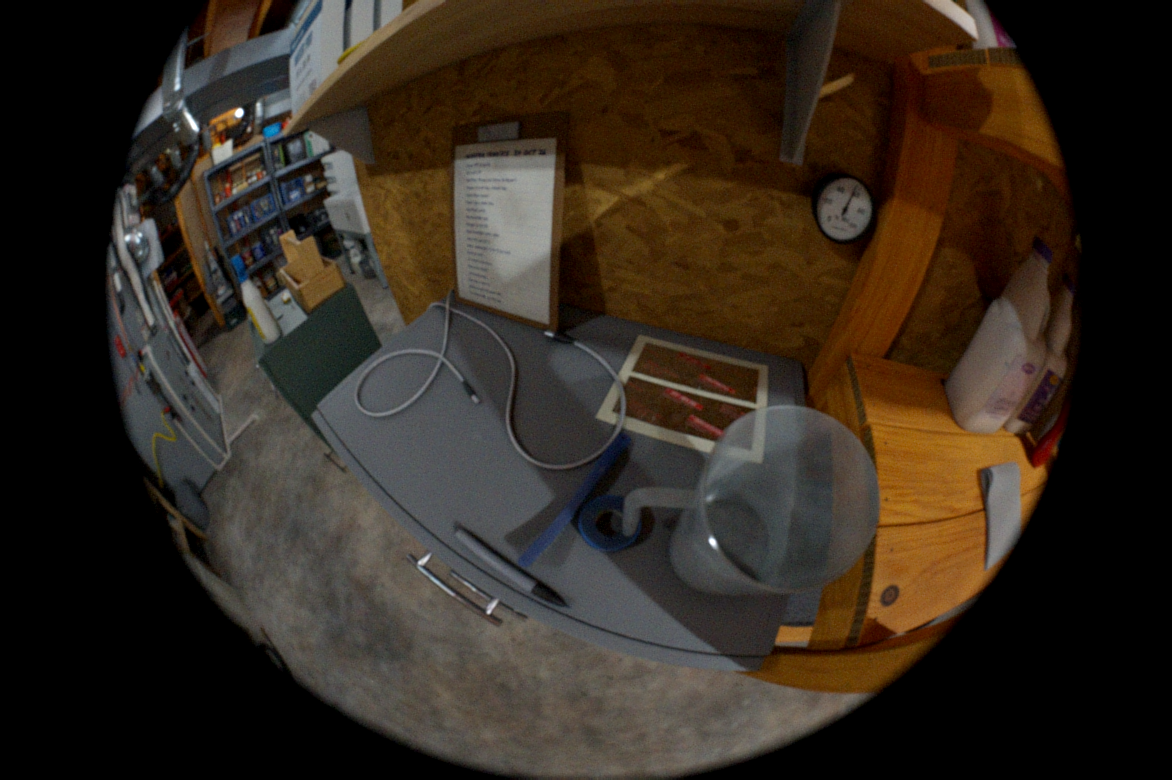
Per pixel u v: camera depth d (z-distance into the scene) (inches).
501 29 9.46
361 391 13.93
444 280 26.36
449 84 15.35
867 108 7.63
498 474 10.88
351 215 76.40
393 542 28.98
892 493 5.58
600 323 19.14
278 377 20.11
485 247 18.59
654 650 4.86
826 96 8.42
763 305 14.94
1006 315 3.95
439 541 8.13
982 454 3.97
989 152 3.82
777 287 14.08
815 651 2.72
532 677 14.78
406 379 15.03
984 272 6.54
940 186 6.24
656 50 10.55
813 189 10.88
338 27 9.18
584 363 16.32
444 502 9.51
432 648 15.69
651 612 6.13
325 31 8.51
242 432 34.44
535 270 17.49
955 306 8.57
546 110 14.25
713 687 11.38
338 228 87.16
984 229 5.80
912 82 4.90
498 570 7.20
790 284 13.65
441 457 11.28
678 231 15.02
